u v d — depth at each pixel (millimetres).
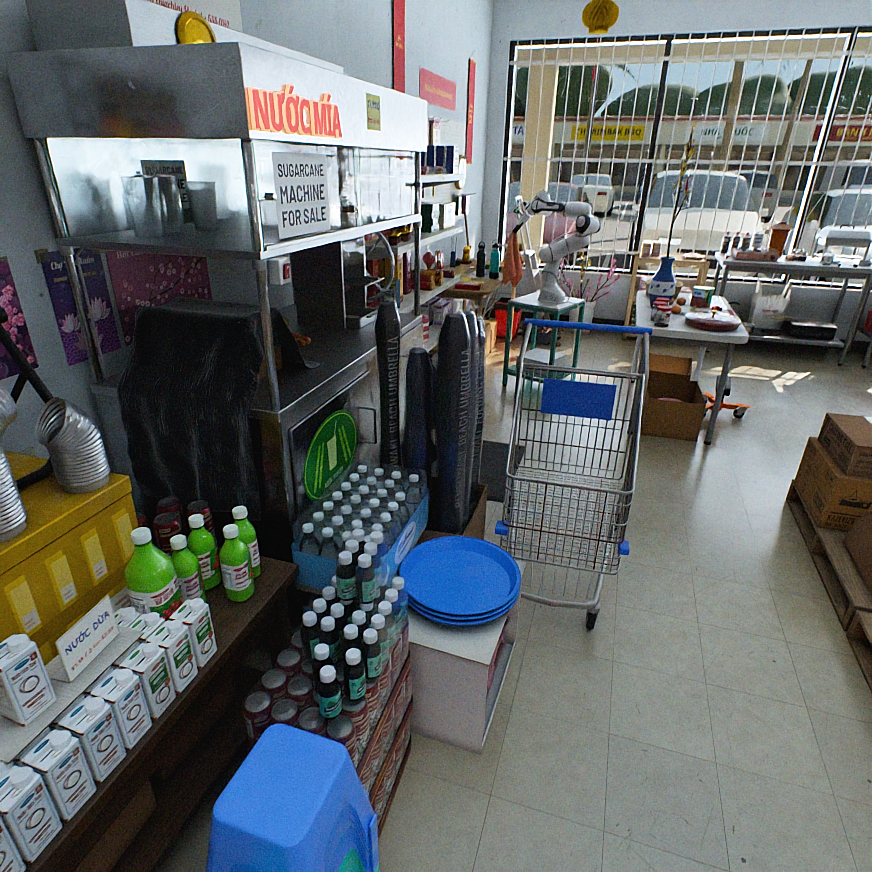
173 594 1289
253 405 1611
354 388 2003
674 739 1765
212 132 1290
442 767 1670
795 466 3404
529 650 2079
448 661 1596
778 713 1855
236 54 1205
